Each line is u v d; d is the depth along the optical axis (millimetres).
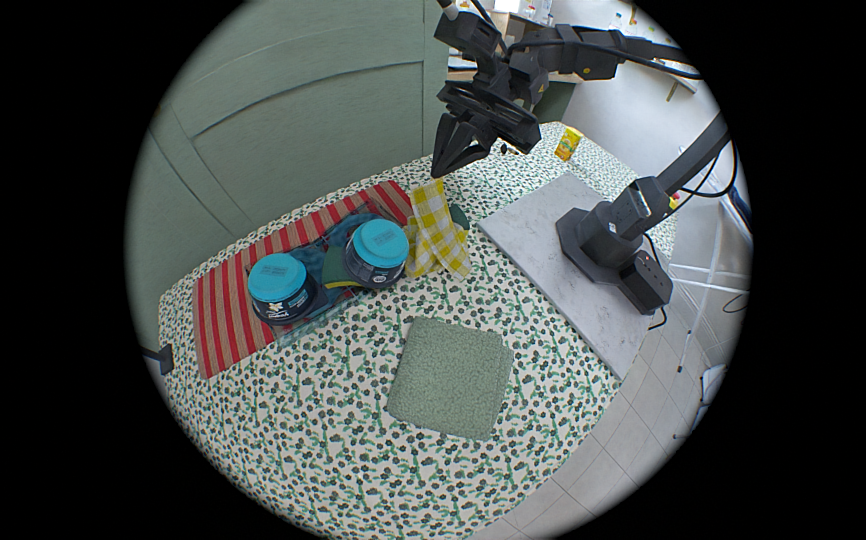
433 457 201
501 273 362
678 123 623
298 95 327
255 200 419
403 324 303
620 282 335
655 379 769
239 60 194
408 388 228
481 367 252
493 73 167
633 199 283
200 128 222
